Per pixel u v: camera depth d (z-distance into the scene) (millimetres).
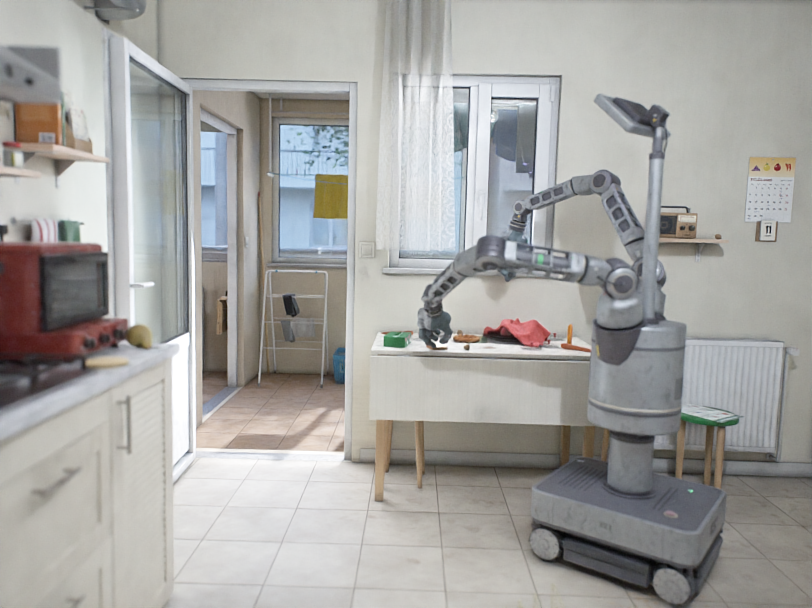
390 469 3560
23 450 1373
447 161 3279
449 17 3217
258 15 3434
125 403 1794
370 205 3521
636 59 3420
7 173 1987
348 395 3647
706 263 3517
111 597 1803
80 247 1986
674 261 3519
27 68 1529
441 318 2833
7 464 1321
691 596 2265
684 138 3455
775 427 3471
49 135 2236
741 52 3407
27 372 1504
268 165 5745
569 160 3477
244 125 5203
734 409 3471
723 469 3615
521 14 3408
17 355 1721
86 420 1633
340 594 2321
